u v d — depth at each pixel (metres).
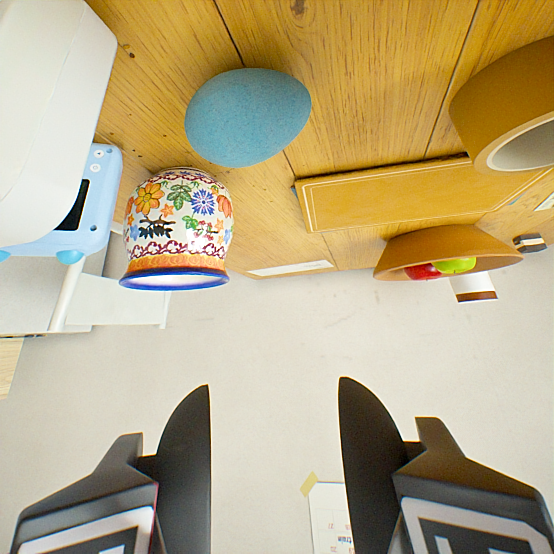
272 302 0.939
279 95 0.161
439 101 0.231
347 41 0.177
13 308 0.825
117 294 0.715
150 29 0.163
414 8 0.161
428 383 0.744
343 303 0.881
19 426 0.981
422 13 0.164
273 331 0.899
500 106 0.189
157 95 0.207
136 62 0.181
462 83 0.215
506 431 0.668
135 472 0.054
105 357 1.008
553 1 0.162
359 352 0.814
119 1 0.148
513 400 0.688
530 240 0.630
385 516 0.057
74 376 1.008
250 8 0.156
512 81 0.186
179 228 0.243
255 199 0.379
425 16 0.166
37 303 0.889
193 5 0.152
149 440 0.858
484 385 0.714
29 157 0.095
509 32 0.179
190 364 0.922
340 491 0.697
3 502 0.889
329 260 0.755
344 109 0.233
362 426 0.067
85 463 0.876
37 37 0.108
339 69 0.196
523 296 0.771
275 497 0.726
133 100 0.210
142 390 0.926
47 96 0.107
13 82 0.096
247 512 0.727
